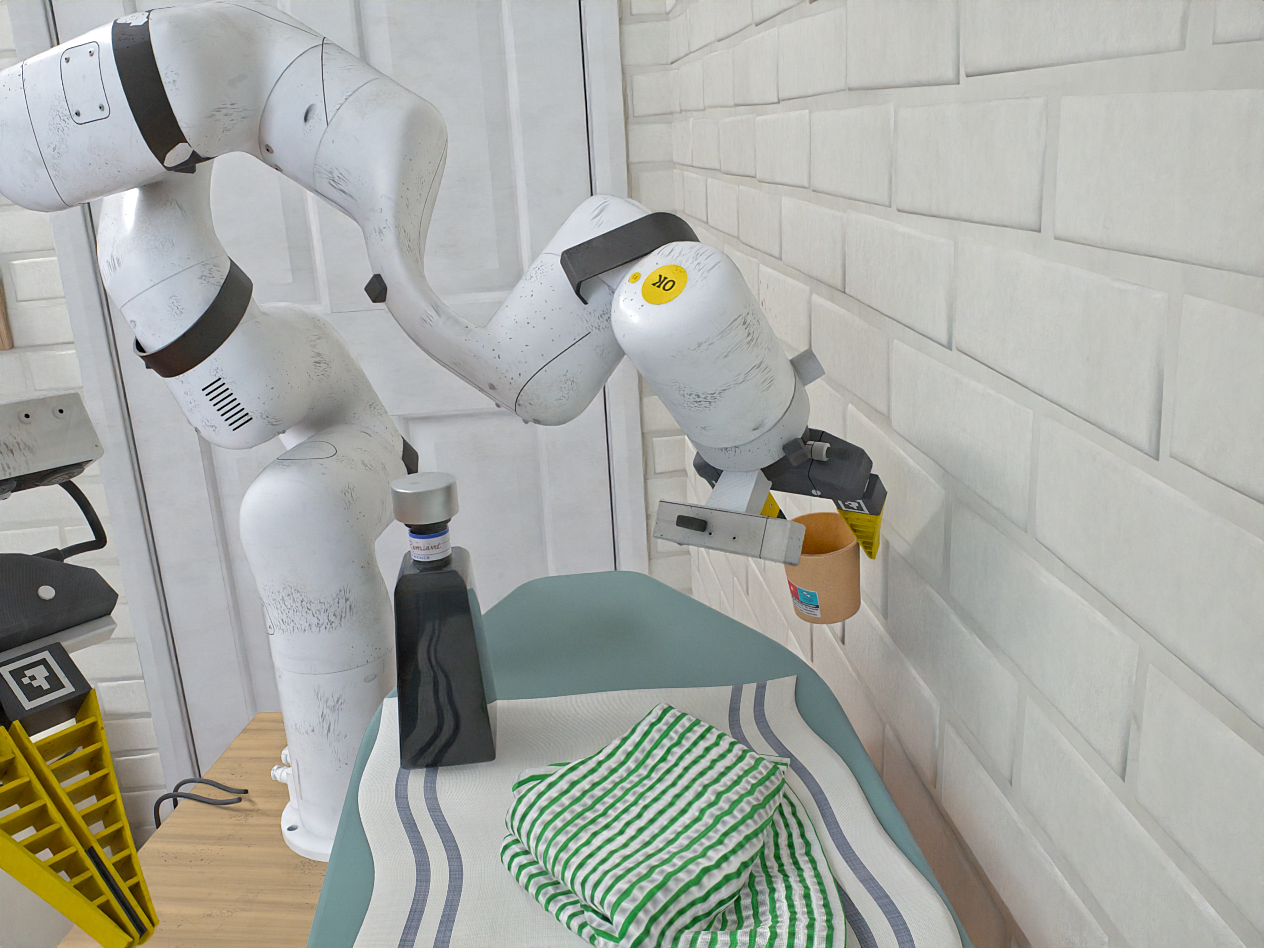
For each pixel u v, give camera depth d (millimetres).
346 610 818
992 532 611
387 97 643
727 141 1307
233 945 775
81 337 1787
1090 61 467
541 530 1985
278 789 962
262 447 1891
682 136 1670
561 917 555
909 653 773
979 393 614
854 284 832
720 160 1377
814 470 683
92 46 608
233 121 633
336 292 1820
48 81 625
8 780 365
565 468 1943
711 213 1466
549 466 1939
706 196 1502
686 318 565
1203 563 411
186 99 601
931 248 665
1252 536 384
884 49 721
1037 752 573
